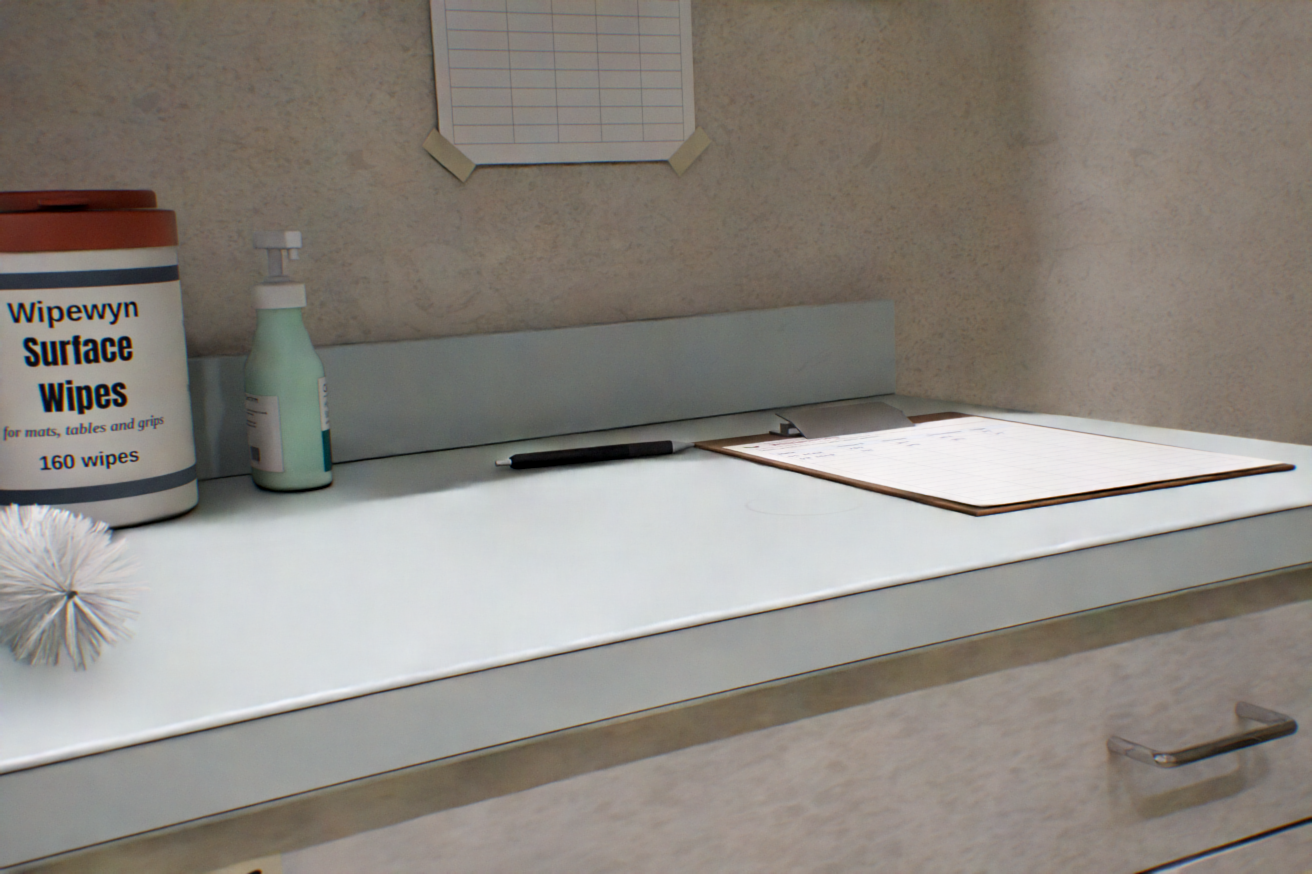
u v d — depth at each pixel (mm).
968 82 1402
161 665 633
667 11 1233
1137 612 843
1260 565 850
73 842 546
